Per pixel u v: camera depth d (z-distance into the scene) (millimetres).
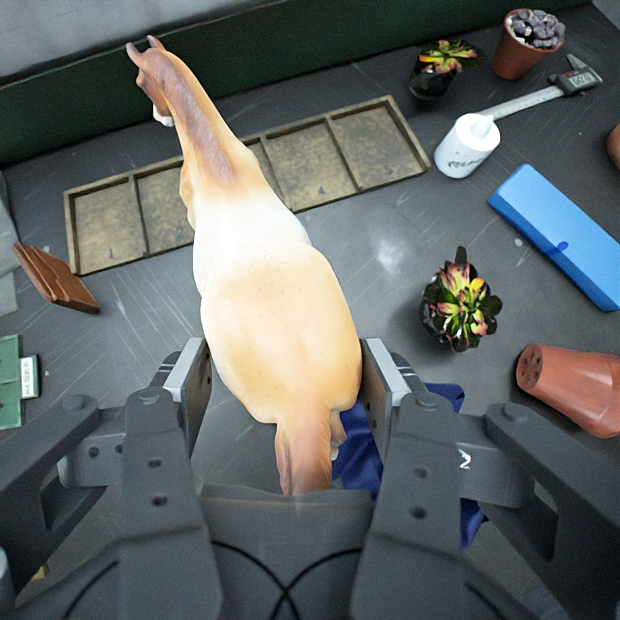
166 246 400
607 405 247
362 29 439
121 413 95
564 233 336
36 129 441
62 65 375
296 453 103
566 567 55
